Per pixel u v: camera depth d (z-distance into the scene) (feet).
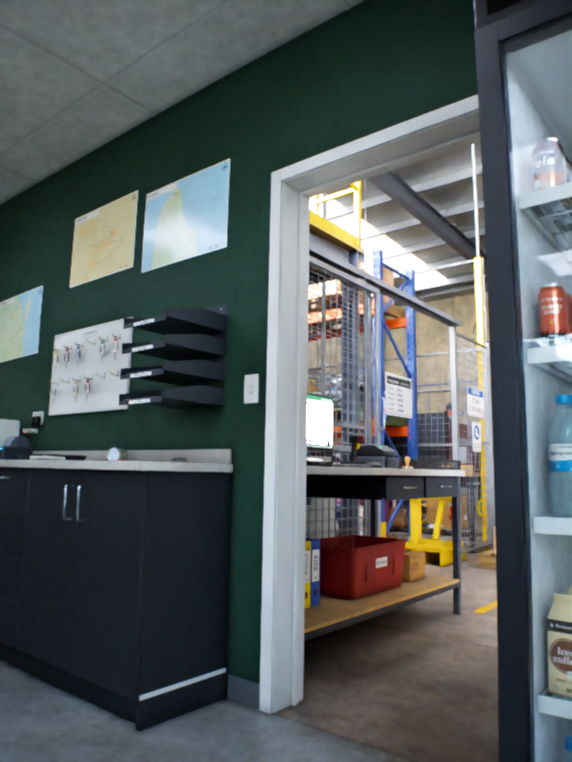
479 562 18.189
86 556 7.236
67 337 10.816
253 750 5.982
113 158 10.745
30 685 7.594
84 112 10.013
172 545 6.944
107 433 9.732
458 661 8.997
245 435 7.789
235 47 8.403
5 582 8.416
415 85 6.819
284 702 7.113
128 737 6.196
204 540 7.341
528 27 3.753
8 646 8.470
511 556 3.414
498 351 3.623
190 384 8.559
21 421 11.618
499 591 3.429
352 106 7.373
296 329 7.914
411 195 36.155
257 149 8.358
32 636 7.795
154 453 8.779
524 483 3.436
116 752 5.843
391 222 41.870
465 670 8.574
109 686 6.653
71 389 10.501
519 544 3.394
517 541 3.404
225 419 8.058
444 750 6.018
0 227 13.449
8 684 7.591
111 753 5.818
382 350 20.871
